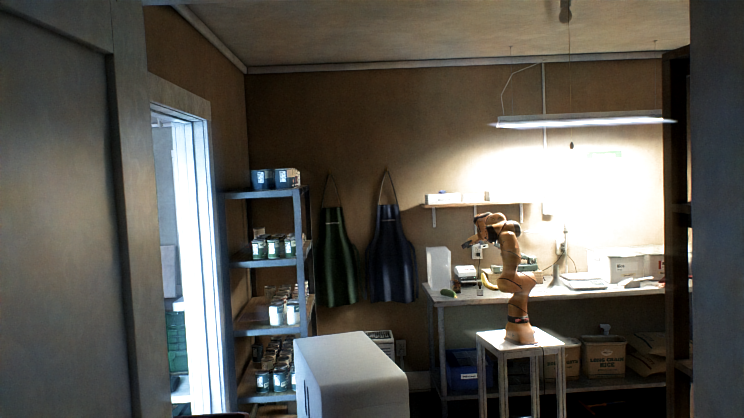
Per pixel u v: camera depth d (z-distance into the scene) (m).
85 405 0.658
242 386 3.554
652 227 4.766
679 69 1.433
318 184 4.609
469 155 4.653
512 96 4.640
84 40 0.673
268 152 4.574
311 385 2.695
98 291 0.703
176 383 3.683
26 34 0.577
